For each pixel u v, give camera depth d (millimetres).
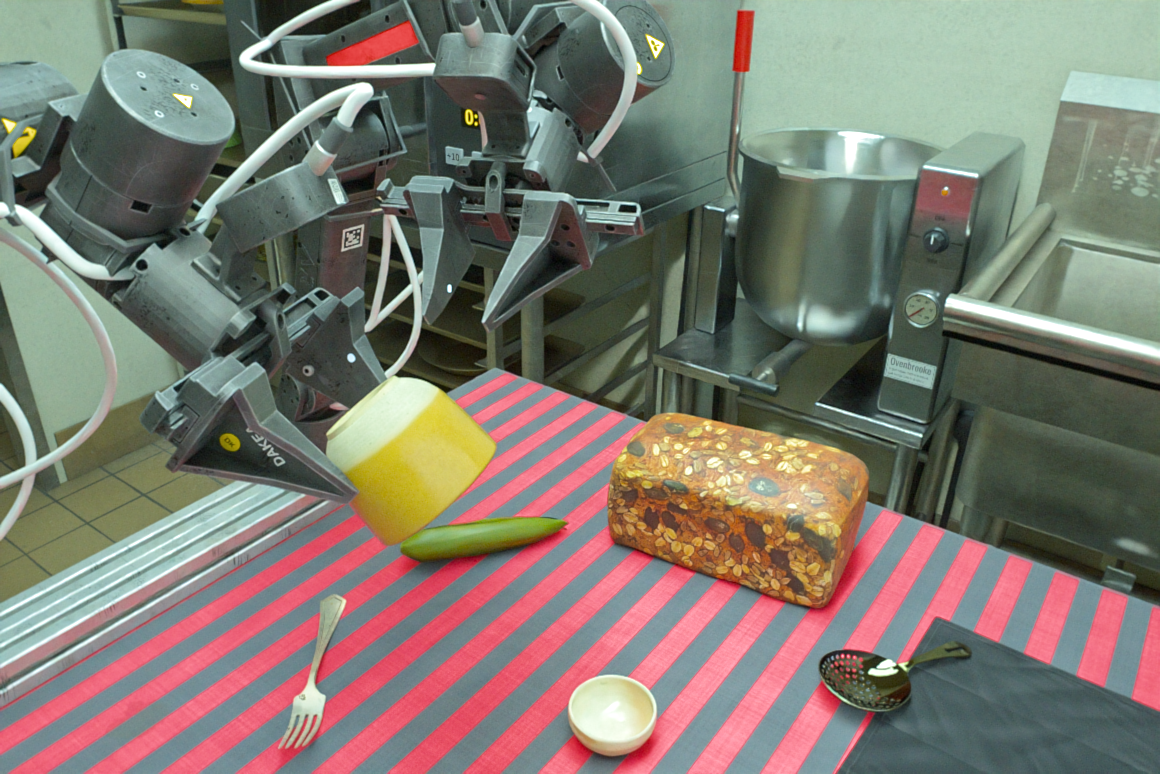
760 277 1664
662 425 927
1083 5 1526
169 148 394
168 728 713
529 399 1217
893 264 1568
